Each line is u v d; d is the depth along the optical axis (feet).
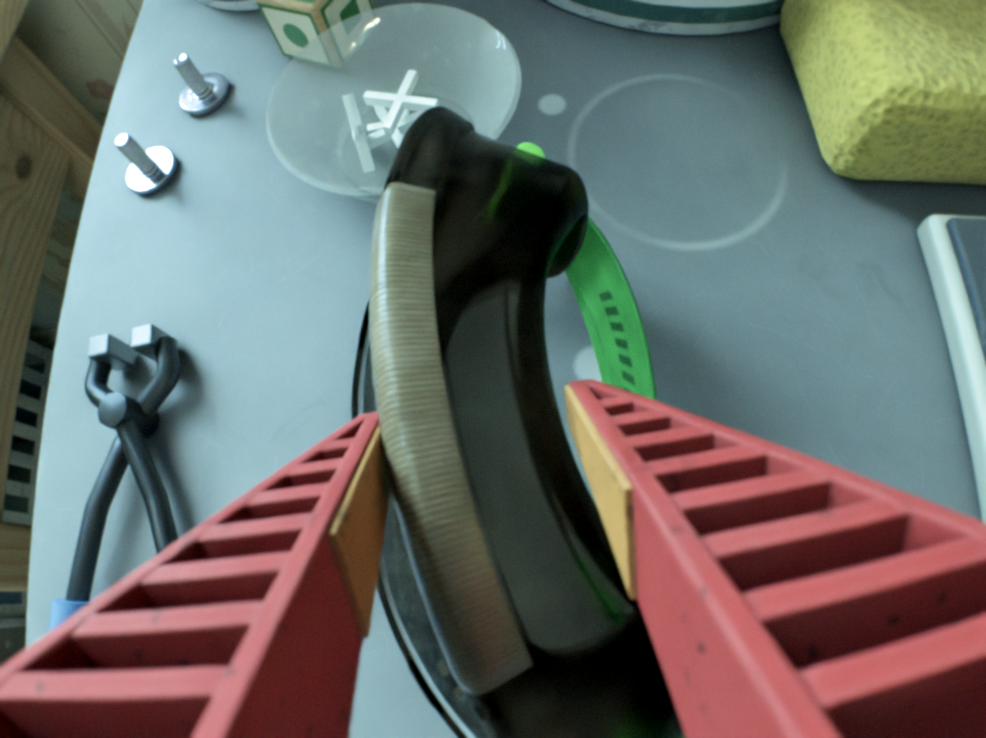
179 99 0.785
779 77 0.704
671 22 0.715
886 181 0.641
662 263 0.636
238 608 0.168
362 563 0.244
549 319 0.629
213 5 0.851
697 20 0.705
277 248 0.695
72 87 1.539
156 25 0.873
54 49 1.395
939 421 0.550
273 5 0.693
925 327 0.582
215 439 0.627
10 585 1.072
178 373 0.625
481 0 0.797
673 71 0.721
